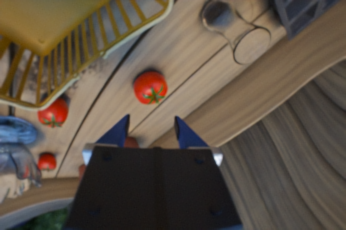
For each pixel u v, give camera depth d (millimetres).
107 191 70
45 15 127
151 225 57
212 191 77
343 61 315
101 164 85
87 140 386
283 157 383
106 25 175
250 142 460
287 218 343
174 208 66
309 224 319
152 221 59
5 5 116
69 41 142
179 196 73
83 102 272
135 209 63
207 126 437
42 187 468
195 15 210
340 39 249
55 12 129
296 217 333
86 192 66
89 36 177
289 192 357
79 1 131
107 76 248
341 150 298
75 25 146
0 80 163
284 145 389
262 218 389
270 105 335
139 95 260
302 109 364
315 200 313
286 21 203
